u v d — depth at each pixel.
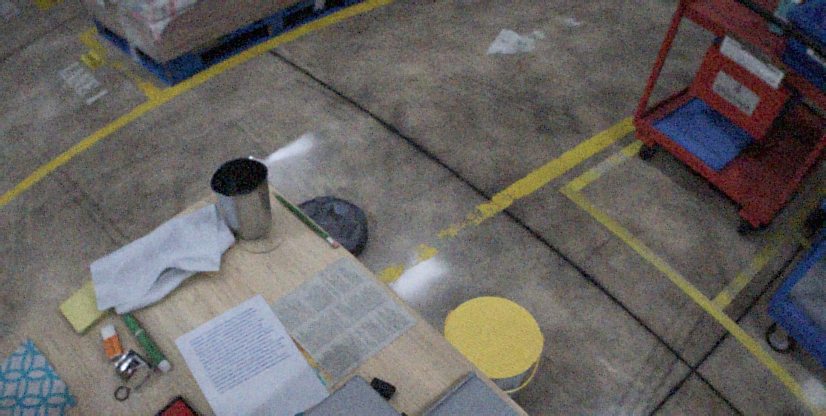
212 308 0.887
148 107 2.335
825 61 1.348
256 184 0.907
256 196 0.846
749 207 1.974
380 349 0.874
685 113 2.130
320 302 0.899
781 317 1.841
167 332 0.868
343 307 0.897
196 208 0.963
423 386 0.857
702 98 1.717
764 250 2.195
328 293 0.906
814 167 2.088
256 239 0.941
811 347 1.812
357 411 0.637
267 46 2.532
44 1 2.871
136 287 0.874
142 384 0.830
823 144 1.542
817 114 2.285
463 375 0.867
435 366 0.869
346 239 1.985
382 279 2.009
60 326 0.864
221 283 0.905
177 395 0.830
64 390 0.818
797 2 1.417
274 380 0.845
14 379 0.819
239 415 0.822
